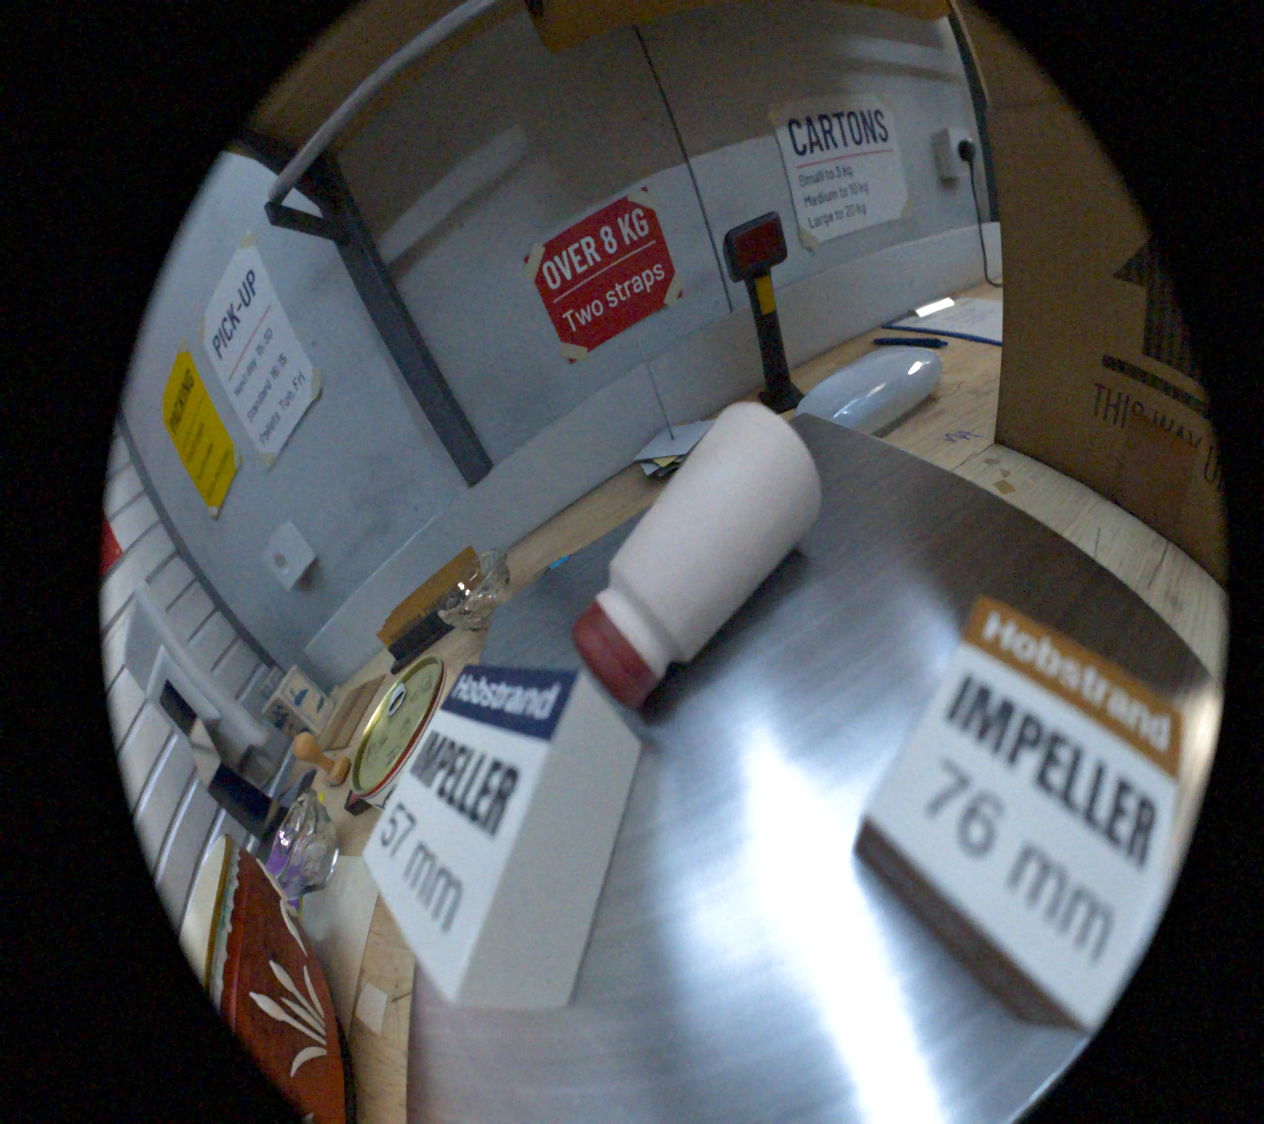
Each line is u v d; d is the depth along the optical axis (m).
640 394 0.457
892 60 0.258
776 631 0.122
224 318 0.220
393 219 0.289
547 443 0.458
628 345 0.466
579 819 0.082
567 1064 0.055
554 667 0.170
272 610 0.477
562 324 0.427
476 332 0.402
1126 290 0.052
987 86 0.058
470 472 0.442
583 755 0.087
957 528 0.109
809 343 0.469
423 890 0.061
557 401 0.481
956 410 0.233
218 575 0.392
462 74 0.216
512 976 0.054
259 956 0.055
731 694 0.113
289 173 0.115
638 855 0.090
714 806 0.091
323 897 0.178
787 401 0.392
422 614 0.410
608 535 0.247
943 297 0.421
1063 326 0.101
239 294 0.220
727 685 0.117
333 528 0.460
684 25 0.238
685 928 0.072
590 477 0.499
